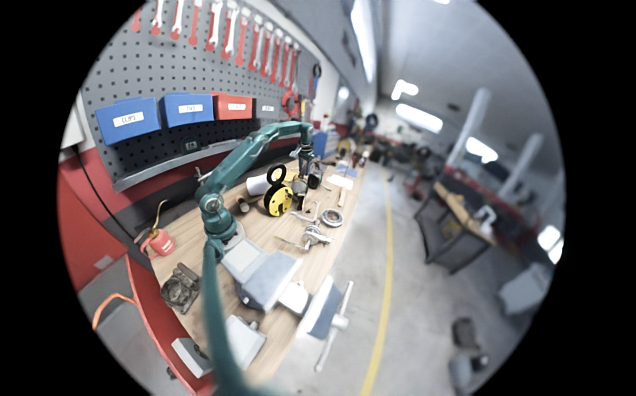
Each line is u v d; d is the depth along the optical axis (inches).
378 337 27.58
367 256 56.64
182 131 12.62
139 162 8.62
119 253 6.81
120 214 7.66
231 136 20.79
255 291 7.29
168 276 9.43
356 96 86.74
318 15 18.74
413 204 110.98
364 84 98.37
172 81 8.03
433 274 48.67
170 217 15.03
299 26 17.61
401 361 19.38
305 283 13.95
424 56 65.72
